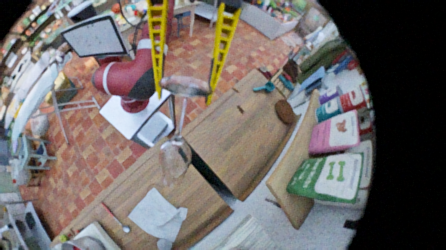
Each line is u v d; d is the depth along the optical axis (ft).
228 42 0.317
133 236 1.860
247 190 1.903
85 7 0.470
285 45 6.506
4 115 4.285
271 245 0.536
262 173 1.920
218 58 5.921
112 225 1.895
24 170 3.532
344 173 0.255
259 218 1.214
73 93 5.579
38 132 4.949
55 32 3.893
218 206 1.935
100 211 1.942
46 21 2.875
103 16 0.596
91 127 5.355
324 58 1.293
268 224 1.014
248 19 6.477
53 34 3.885
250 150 2.087
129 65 1.123
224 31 0.317
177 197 1.981
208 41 6.208
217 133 2.152
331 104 0.550
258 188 1.763
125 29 3.437
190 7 4.105
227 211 1.789
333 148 0.449
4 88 2.717
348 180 0.204
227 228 1.535
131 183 2.032
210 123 2.186
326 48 1.000
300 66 2.624
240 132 2.148
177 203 1.963
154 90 1.306
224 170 2.040
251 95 2.281
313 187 0.446
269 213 1.140
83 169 5.010
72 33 0.708
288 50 6.380
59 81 4.497
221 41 0.336
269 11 4.452
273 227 0.919
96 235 1.645
